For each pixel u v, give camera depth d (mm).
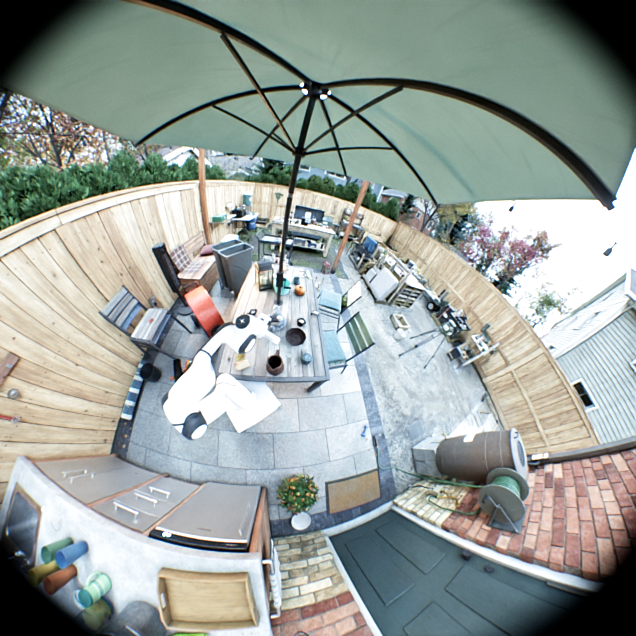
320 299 1965
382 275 3073
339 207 5507
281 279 1142
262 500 471
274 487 682
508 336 1714
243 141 583
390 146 444
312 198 5091
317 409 1380
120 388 549
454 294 3527
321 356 1104
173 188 985
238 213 3137
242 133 481
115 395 464
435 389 1844
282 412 1266
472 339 2172
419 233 4891
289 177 4783
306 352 1096
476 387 2015
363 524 432
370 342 1236
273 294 1453
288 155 893
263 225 5025
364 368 1907
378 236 6183
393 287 2808
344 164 954
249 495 482
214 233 2618
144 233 831
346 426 1291
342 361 1424
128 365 726
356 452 1077
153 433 571
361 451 1089
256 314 1218
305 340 1172
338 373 1767
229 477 630
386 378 1856
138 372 800
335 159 898
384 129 337
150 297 1135
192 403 286
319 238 5090
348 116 231
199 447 722
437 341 2831
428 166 385
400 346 2399
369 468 943
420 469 847
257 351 986
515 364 1397
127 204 475
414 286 2769
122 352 671
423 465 845
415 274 4349
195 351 1387
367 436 1227
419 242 4972
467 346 2671
